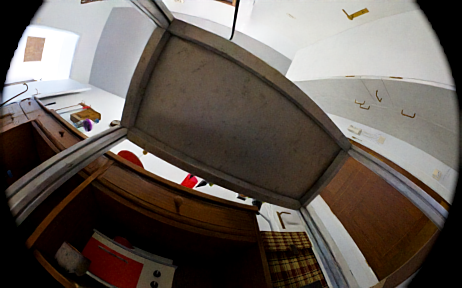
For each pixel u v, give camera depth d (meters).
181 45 0.269
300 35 1.062
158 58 0.276
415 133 0.303
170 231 0.287
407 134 0.401
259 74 0.278
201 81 0.309
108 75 1.717
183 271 0.376
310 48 1.132
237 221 0.373
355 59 0.517
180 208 0.331
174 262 0.401
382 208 0.547
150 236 0.309
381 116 0.595
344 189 1.075
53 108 0.597
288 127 0.366
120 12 1.212
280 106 0.342
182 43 0.267
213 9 1.211
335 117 1.590
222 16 1.347
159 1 0.133
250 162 0.404
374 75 0.379
